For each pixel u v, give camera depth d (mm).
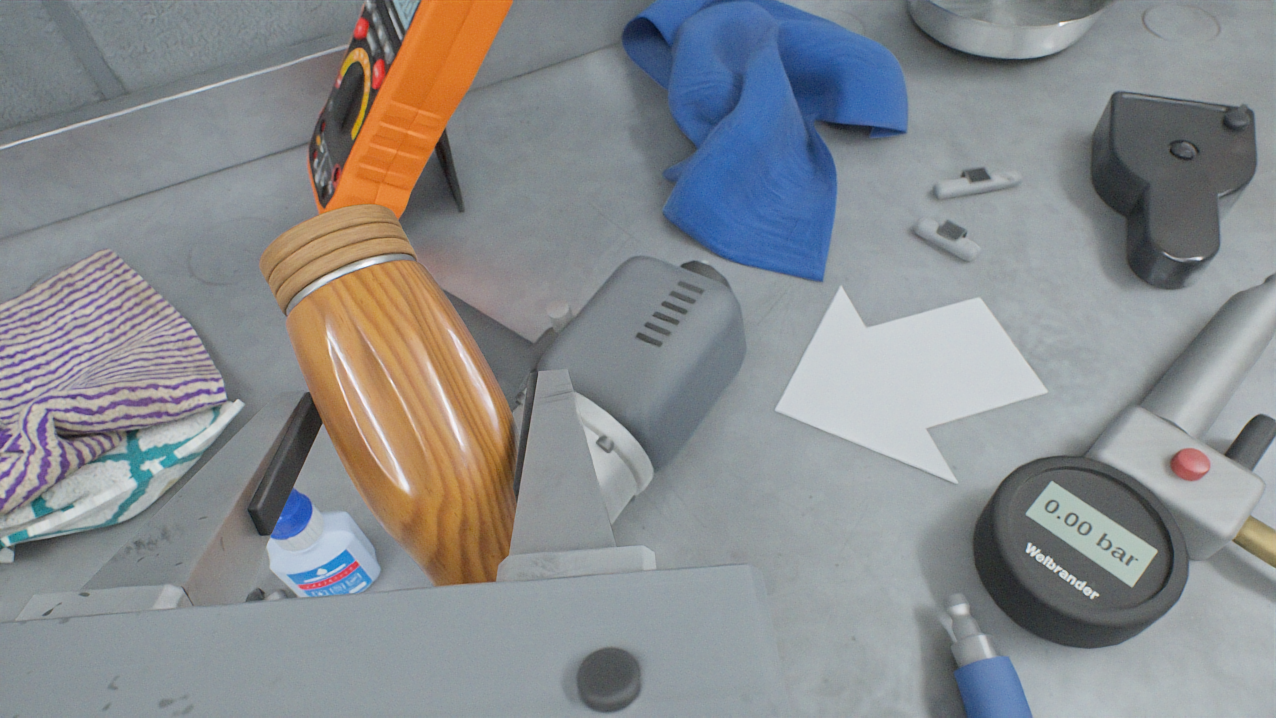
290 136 573
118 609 108
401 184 491
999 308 470
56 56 498
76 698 81
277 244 144
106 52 506
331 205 488
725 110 520
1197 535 367
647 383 368
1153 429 385
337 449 151
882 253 498
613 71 614
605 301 399
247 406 457
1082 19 551
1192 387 399
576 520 119
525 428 144
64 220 550
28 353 471
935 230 494
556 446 135
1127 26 613
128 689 81
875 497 407
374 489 140
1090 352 450
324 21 548
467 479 139
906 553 390
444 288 500
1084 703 349
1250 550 369
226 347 482
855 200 525
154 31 509
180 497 132
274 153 579
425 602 87
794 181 529
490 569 140
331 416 141
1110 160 499
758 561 392
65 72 506
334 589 374
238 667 82
